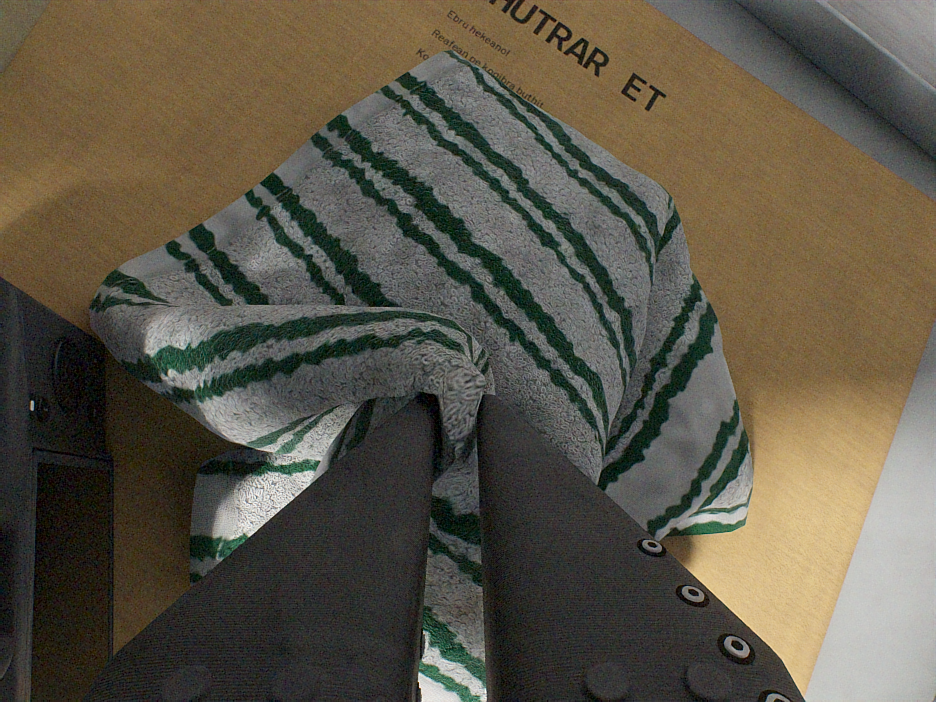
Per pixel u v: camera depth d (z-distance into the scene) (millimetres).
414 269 193
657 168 271
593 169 230
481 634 148
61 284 208
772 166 284
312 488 95
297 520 86
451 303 190
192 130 230
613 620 69
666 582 76
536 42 273
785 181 284
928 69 340
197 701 58
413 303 190
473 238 198
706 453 210
